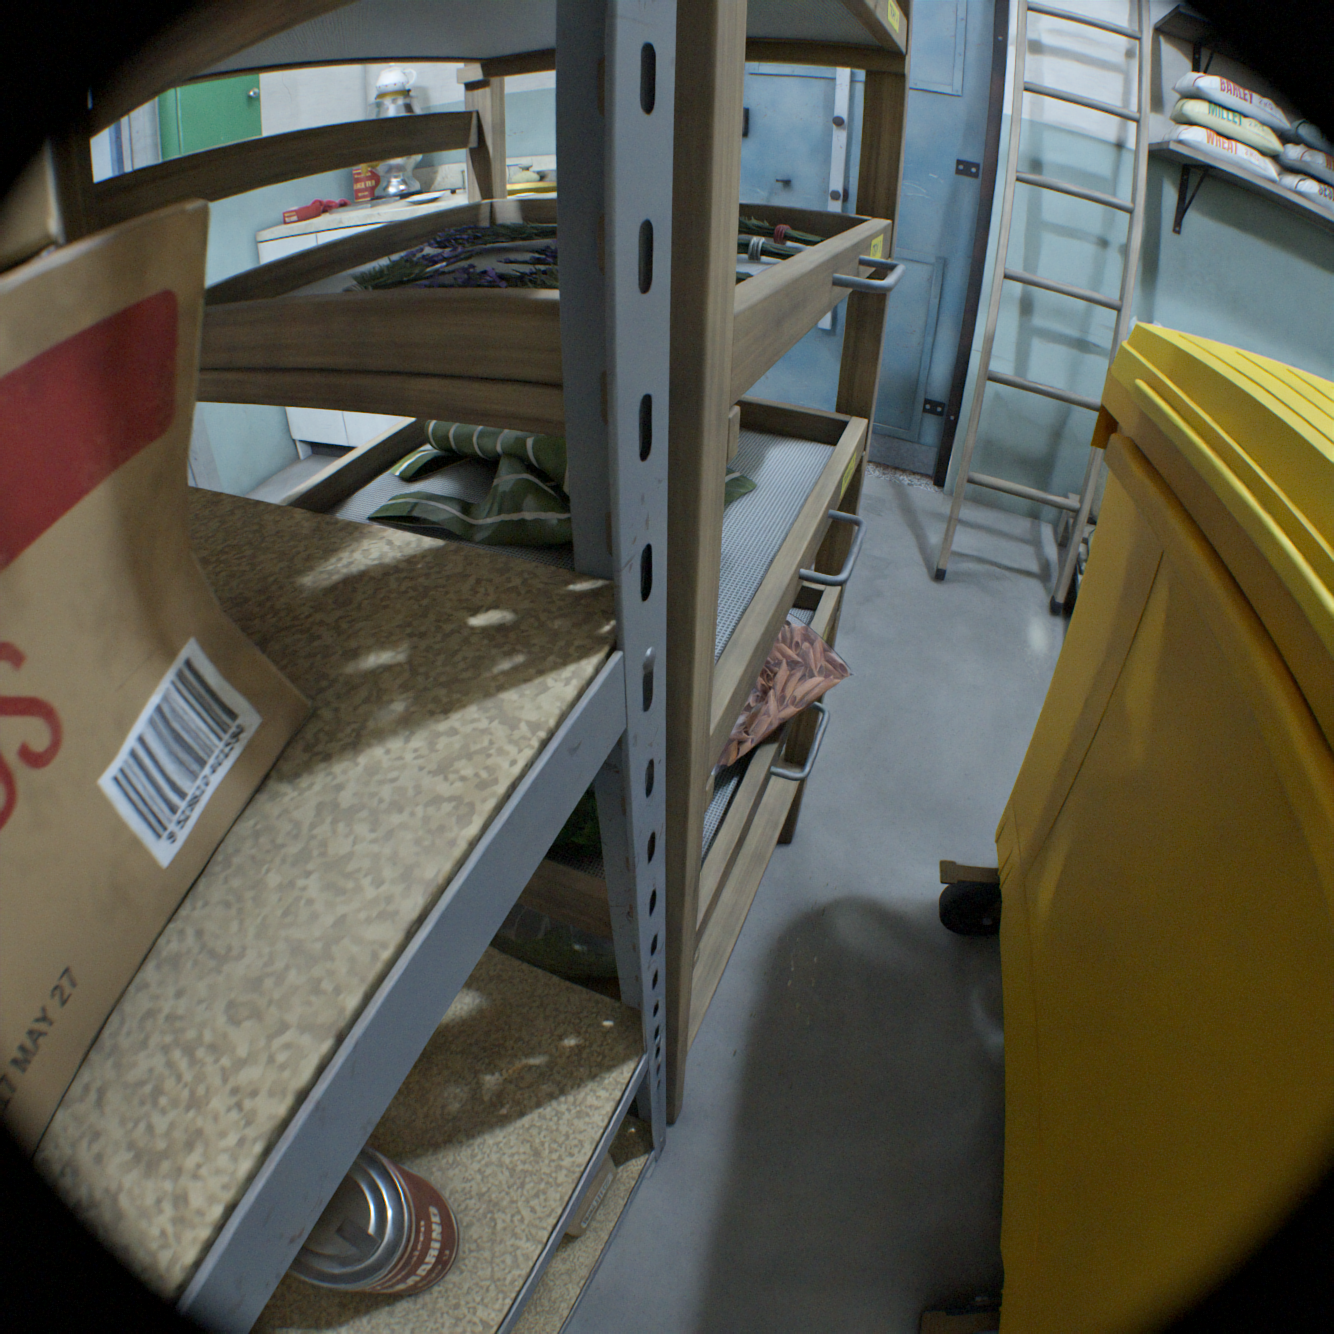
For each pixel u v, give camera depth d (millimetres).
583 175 169
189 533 150
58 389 89
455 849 169
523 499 583
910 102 1565
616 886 394
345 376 324
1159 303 1567
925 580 1859
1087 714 701
